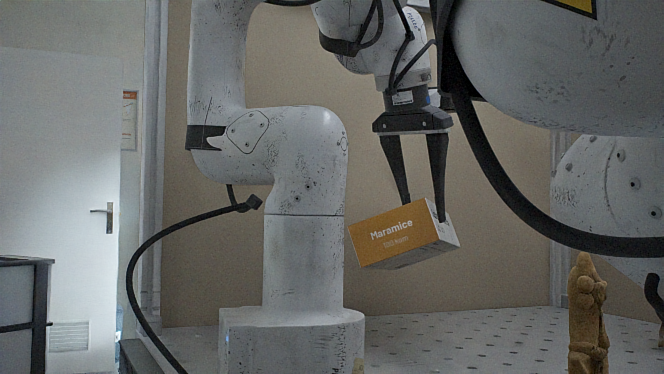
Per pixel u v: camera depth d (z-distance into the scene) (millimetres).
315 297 599
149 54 967
